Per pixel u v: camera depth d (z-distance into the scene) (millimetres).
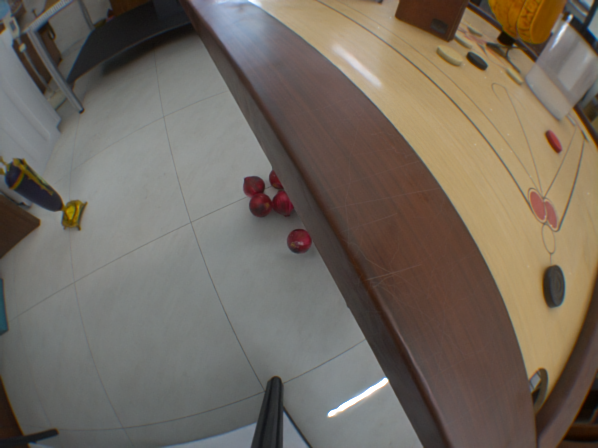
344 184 94
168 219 781
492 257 106
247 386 591
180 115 975
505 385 60
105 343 591
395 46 185
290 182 117
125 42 948
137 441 454
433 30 210
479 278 81
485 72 195
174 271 713
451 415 58
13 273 615
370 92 149
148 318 647
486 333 71
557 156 153
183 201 809
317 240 116
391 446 501
